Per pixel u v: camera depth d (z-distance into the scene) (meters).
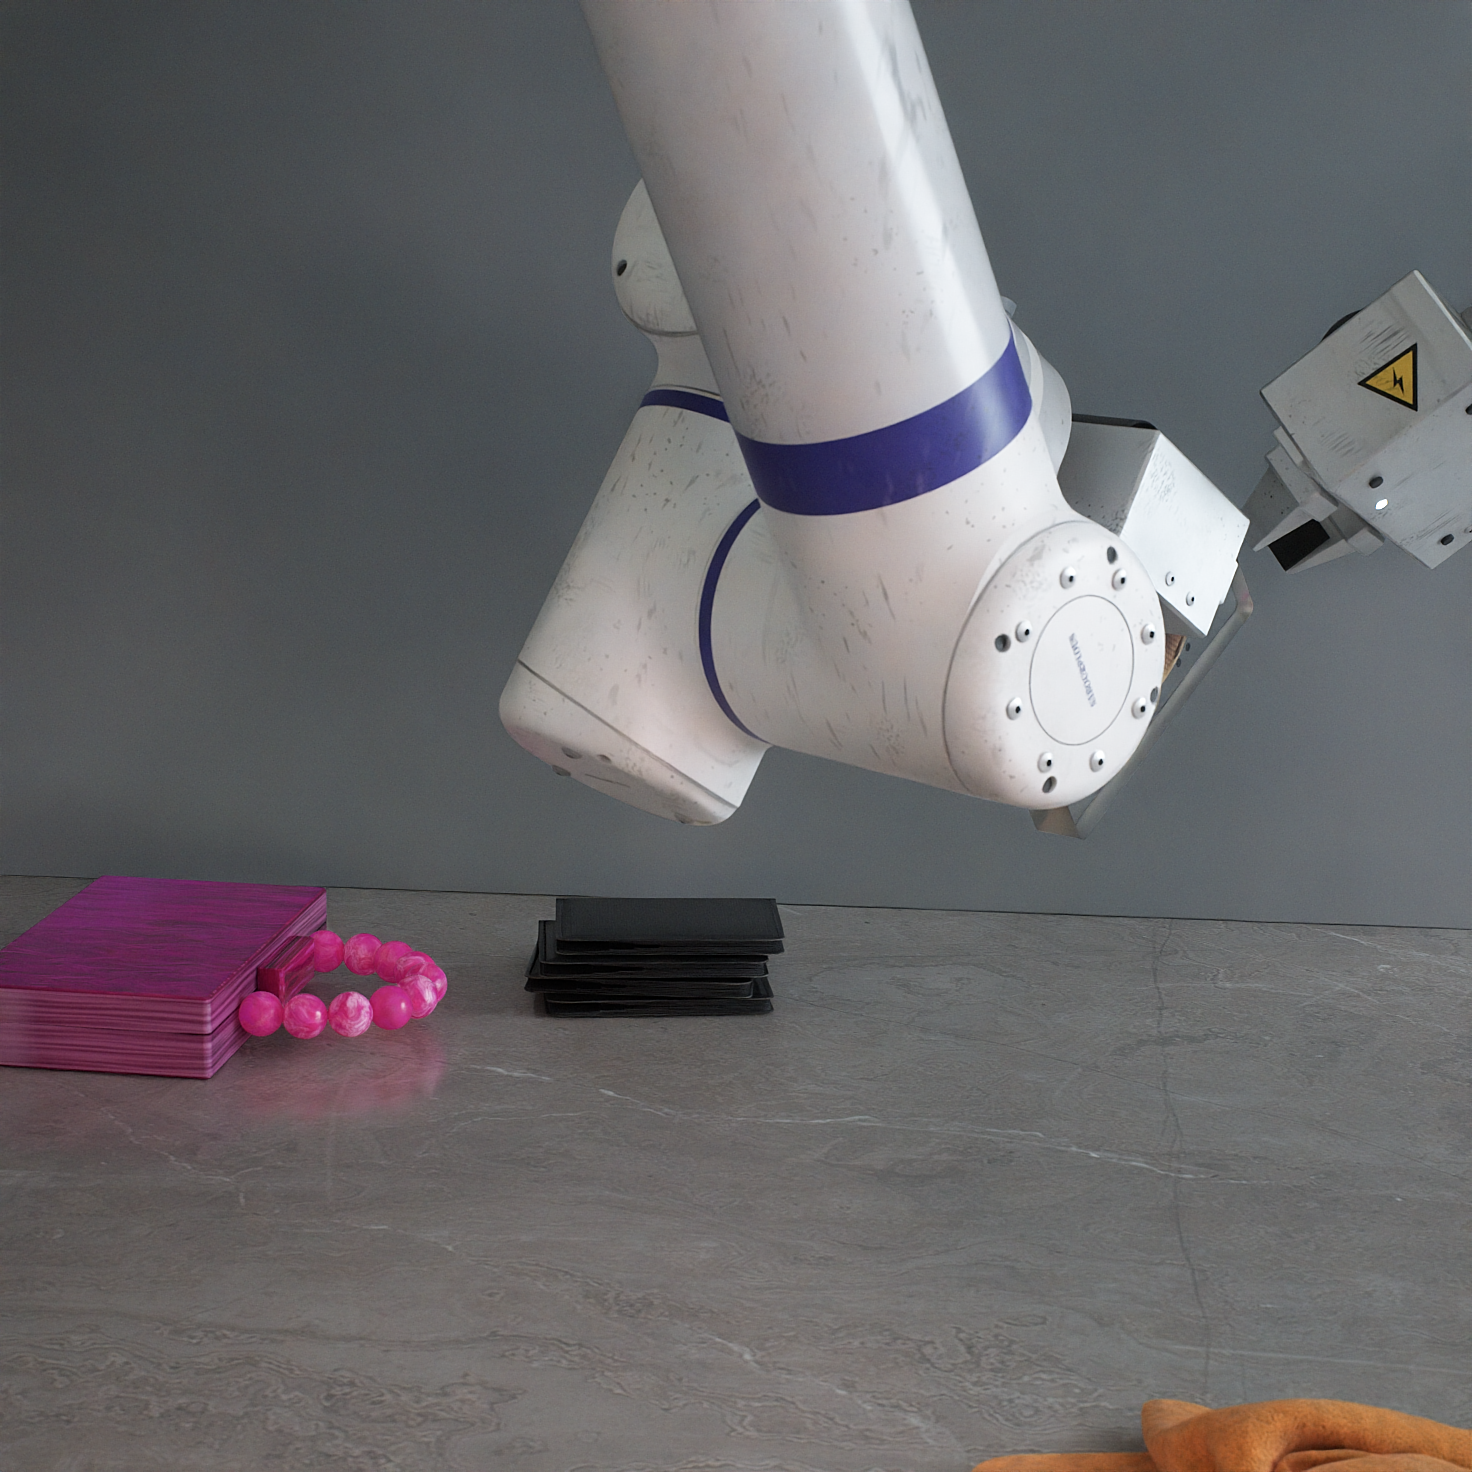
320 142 1.683
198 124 1.686
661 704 1.149
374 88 1.675
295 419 1.715
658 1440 1.067
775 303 0.989
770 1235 1.255
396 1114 1.391
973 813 1.730
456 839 1.757
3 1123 1.371
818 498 1.027
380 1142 1.355
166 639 1.746
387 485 1.718
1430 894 1.720
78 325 1.713
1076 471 1.298
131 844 1.772
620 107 0.988
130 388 1.718
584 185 1.676
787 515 1.042
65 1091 1.415
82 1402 1.089
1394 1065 1.484
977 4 1.641
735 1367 1.128
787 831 1.741
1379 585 1.687
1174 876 1.729
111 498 1.732
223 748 1.756
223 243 1.698
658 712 1.148
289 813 1.761
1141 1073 1.466
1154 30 1.637
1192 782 1.717
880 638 1.050
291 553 1.730
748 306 0.994
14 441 1.730
